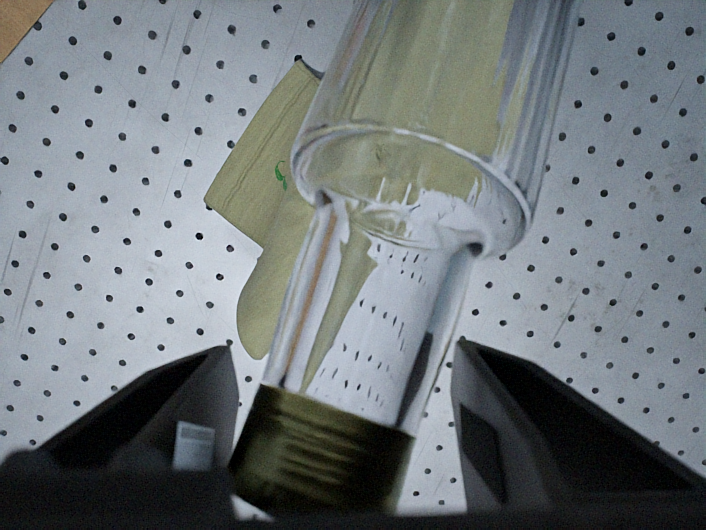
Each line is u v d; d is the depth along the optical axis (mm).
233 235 373
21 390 400
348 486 73
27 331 388
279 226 288
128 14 335
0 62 340
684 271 386
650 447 66
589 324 395
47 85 345
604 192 375
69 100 348
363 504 74
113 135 354
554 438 79
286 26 339
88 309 385
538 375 78
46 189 362
